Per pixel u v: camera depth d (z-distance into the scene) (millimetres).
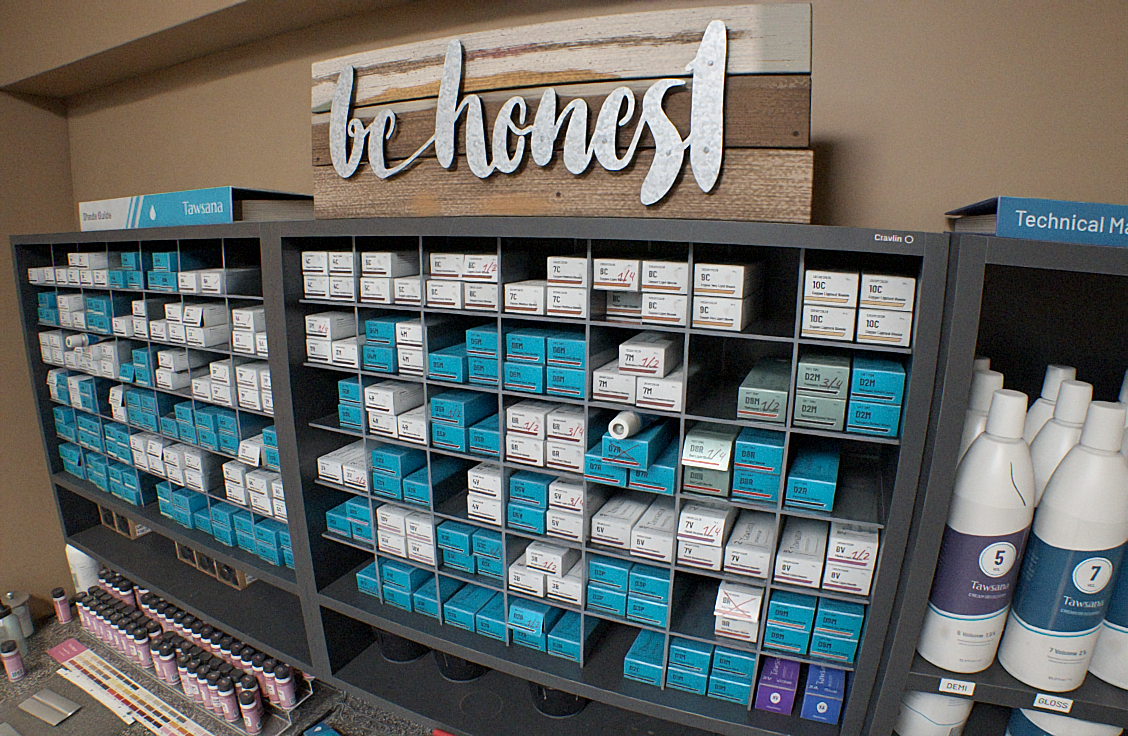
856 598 669
